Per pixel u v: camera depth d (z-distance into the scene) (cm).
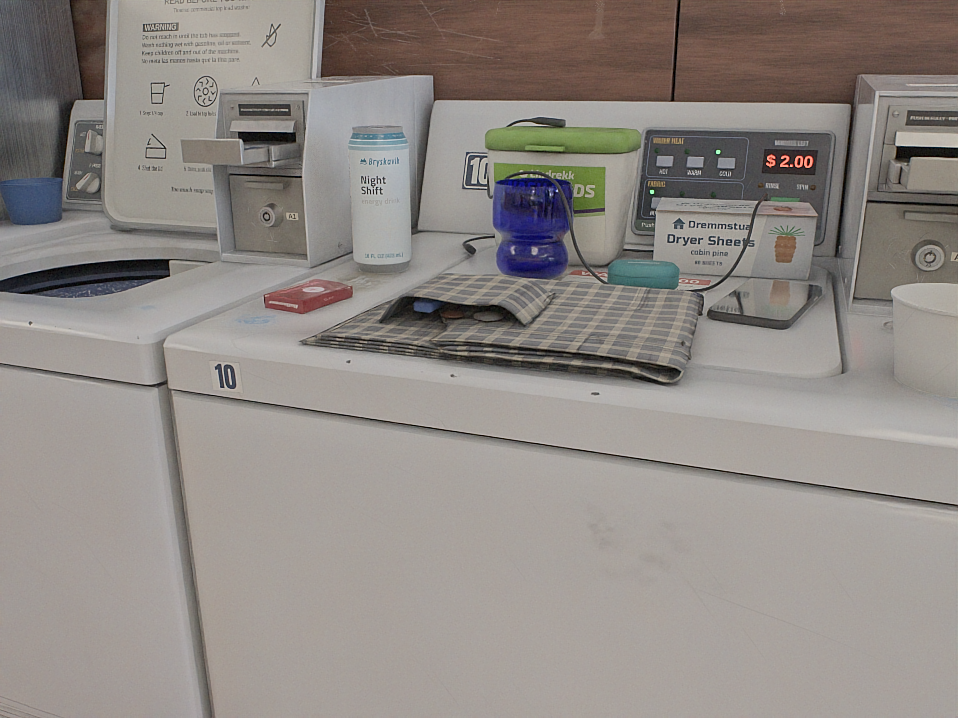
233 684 82.2
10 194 124.5
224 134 98.4
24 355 78.3
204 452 74.1
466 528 66.6
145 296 84.6
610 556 62.7
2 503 86.4
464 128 117.2
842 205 103.7
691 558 60.4
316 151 95.0
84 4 141.8
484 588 67.8
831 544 56.4
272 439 70.9
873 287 78.3
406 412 65.1
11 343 78.5
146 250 127.1
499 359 63.6
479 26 119.5
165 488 77.6
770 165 103.1
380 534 69.9
